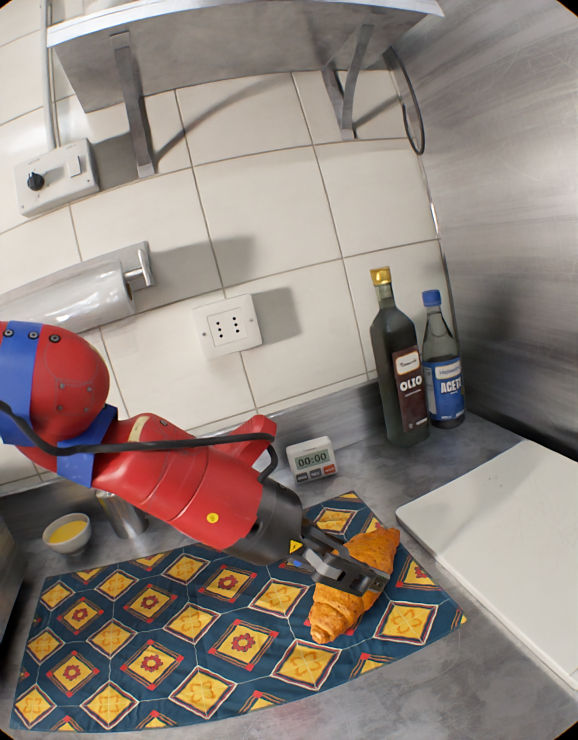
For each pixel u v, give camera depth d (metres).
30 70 0.447
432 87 0.509
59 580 0.477
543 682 0.196
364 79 0.602
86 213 0.544
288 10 0.358
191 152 0.565
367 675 0.275
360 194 0.647
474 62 0.400
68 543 0.511
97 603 0.425
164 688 0.290
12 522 0.583
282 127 0.591
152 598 0.430
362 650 0.305
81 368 0.231
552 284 0.452
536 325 0.507
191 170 0.572
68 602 0.427
